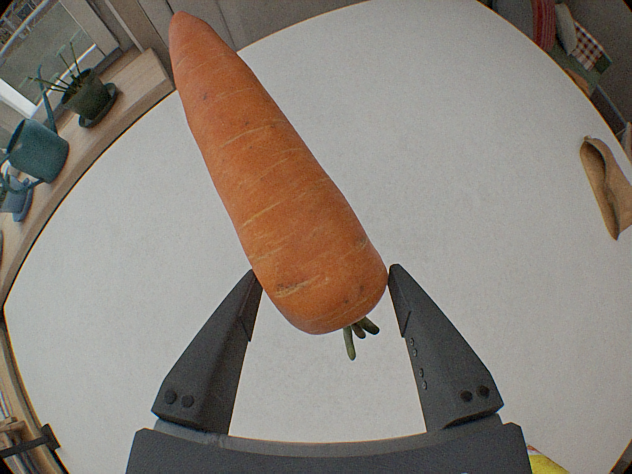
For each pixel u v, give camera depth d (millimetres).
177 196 279
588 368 190
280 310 109
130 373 233
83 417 214
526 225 246
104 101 335
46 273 272
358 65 309
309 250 95
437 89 294
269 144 96
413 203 260
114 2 235
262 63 321
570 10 889
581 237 235
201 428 54
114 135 360
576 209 244
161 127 307
